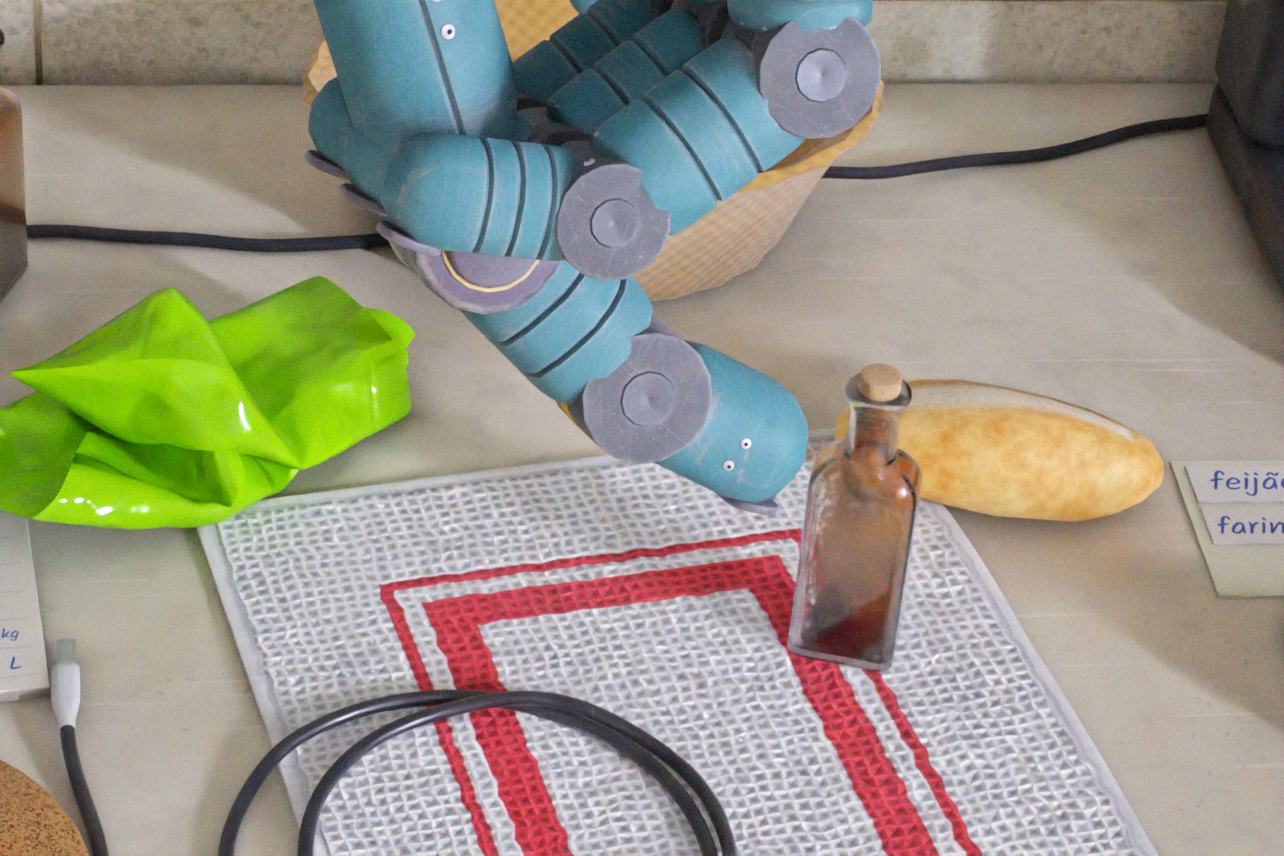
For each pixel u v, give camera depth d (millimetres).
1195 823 1319
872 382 1296
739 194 1514
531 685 1350
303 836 1267
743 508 814
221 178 1622
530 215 736
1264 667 1395
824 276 1593
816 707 1352
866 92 749
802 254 1606
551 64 810
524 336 780
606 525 1432
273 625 1367
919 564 1427
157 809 1285
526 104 806
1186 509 1474
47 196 1599
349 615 1375
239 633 1362
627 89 775
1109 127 1715
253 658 1351
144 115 1660
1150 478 1447
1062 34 1744
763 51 740
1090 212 1652
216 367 1404
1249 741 1359
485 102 759
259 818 1285
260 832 1279
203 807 1287
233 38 1688
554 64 810
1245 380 1552
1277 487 1488
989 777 1327
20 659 1336
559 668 1359
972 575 1424
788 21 740
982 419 1432
